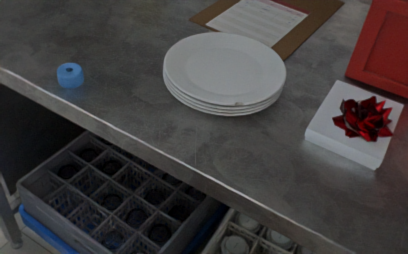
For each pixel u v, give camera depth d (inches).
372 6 26.46
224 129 25.78
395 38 27.20
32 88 27.80
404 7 25.54
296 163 24.15
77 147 56.45
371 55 28.67
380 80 29.06
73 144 55.41
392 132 25.23
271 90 26.57
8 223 52.86
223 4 37.24
